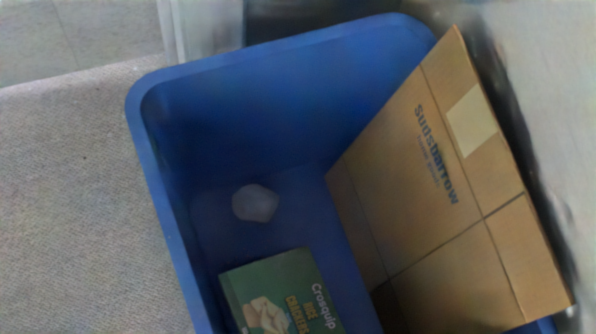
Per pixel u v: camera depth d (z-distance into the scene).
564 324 0.933
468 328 1.028
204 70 0.962
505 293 0.935
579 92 0.765
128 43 1.285
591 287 0.846
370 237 1.217
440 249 1.042
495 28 0.896
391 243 1.161
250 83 1.020
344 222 1.288
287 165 1.305
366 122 1.210
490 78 0.943
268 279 1.221
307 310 1.213
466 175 0.948
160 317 1.262
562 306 0.848
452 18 1.001
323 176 1.316
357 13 1.159
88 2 1.148
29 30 1.179
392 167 1.103
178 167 1.176
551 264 0.847
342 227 1.299
